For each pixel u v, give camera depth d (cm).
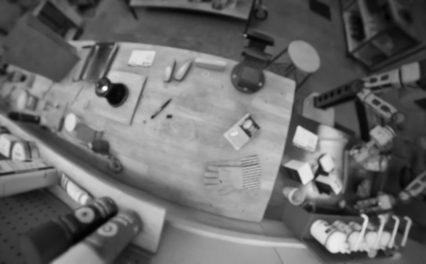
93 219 20.1
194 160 61.0
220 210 59.2
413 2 71.9
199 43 161.2
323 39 164.8
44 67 49.9
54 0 107.2
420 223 31.8
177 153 61.2
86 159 60.6
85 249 12.9
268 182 60.3
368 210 52.0
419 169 98.9
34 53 40.5
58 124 59.2
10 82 65.2
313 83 158.0
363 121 145.1
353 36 149.2
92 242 14.7
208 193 59.9
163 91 63.5
